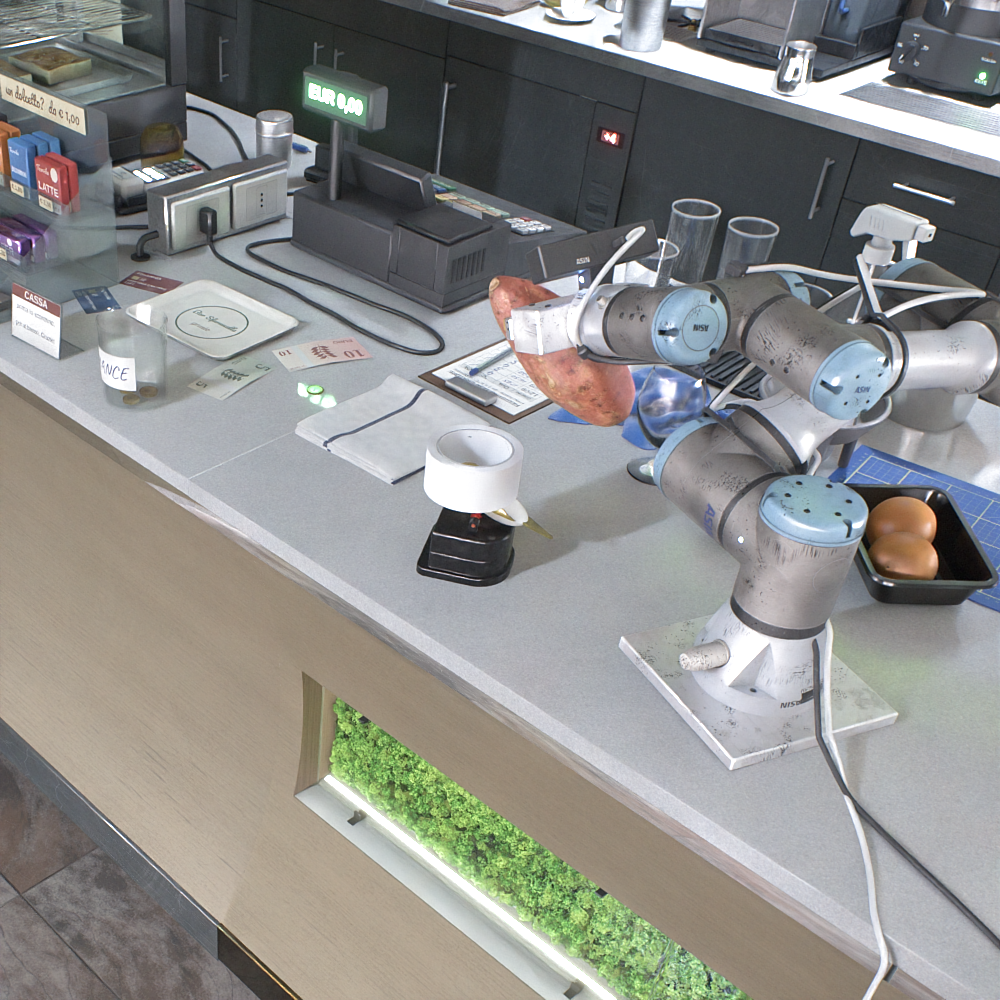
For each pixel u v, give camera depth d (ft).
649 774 3.838
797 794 3.787
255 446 5.227
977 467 5.217
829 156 8.871
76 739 7.810
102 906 7.528
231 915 7.002
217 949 7.178
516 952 5.832
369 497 4.956
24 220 6.141
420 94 11.302
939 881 3.519
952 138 8.327
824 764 3.886
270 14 12.232
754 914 4.292
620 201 10.288
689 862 4.389
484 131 10.959
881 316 3.490
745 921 4.381
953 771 3.874
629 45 9.700
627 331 3.633
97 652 7.532
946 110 8.795
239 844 6.943
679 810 3.777
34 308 5.731
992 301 3.722
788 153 9.076
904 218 4.756
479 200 6.864
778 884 3.609
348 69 11.800
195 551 6.120
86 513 6.943
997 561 4.701
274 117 7.415
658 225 10.100
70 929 7.396
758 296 3.576
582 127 10.228
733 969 4.650
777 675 3.891
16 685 8.174
